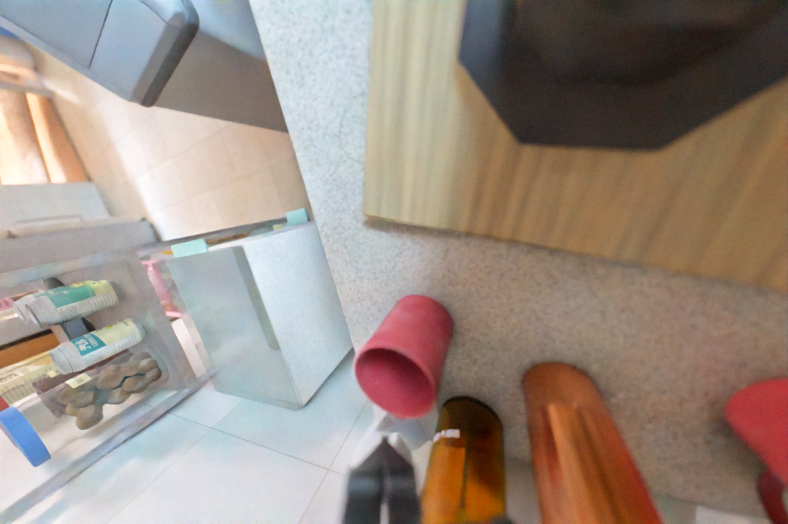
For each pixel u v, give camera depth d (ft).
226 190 5.160
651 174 0.550
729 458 0.701
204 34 1.947
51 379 1.737
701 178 0.522
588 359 0.771
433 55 0.645
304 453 1.254
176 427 1.639
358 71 0.785
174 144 5.375
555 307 0.764
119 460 1.476
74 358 1.536
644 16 0.312
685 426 0.721
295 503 1.042
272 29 0.857
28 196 6.279
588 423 0.606
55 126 7.218
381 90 0.722
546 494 0.529
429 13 0.622
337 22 0.766
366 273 1.010
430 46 0.642
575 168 0.599
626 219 0.590
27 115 6.553
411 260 0.911
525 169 0.640
